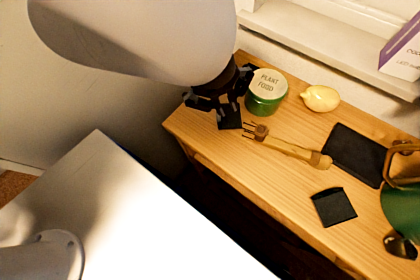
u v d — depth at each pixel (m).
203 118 0.424
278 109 0.441
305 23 0.432
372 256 0.305
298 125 0.421
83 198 0.339
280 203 0.341
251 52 0.546
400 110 0.406
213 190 1.171
